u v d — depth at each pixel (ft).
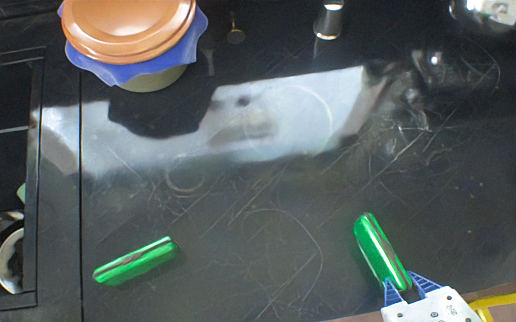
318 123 2.251
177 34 1.943
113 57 1.891
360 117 2.267
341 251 1.993
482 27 2.200
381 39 2.464
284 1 2.567
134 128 2.231
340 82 2.350
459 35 2.484
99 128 2.229
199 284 1.930
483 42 2.468
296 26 2.495
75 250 1.983
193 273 1.949
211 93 2.316
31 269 1.950
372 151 2.191
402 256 1.986
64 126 2.232
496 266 1.968
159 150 2.183
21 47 2.429
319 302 1.905
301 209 2.069
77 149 2.182
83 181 2.115
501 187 2.121
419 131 2.238
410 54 2.426
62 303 1.890
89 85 2.330
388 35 2.476
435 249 2.000
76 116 2.255
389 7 2.557
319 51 2.428
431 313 1.502
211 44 2.441
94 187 2.104
